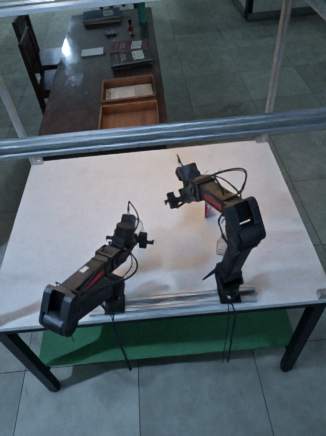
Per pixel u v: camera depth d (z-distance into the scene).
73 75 2.450
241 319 1.701
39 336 1.971
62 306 0.871
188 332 1.678
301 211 2.442
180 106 3.477
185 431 1.608
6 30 5.289
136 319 1.242
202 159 1.742
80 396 1.743
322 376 1.721
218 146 1.802
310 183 2.619
